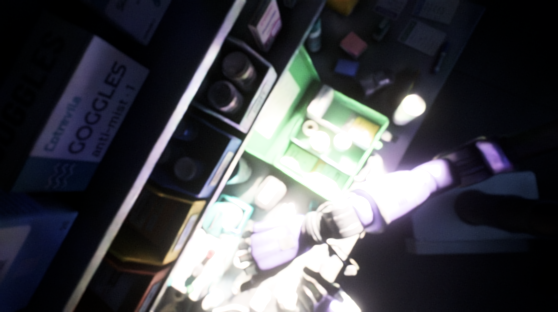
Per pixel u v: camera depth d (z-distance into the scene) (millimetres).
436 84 1004
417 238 1521
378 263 1803
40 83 279
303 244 703
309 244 701
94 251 349
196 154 654
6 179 275
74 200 362
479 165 762
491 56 1802
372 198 669
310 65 885
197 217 640
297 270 1030
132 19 327
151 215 621
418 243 1615
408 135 1004
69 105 285
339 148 985
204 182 587
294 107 999
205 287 901
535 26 1770
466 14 1009
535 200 1016
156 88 356
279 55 646
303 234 696
